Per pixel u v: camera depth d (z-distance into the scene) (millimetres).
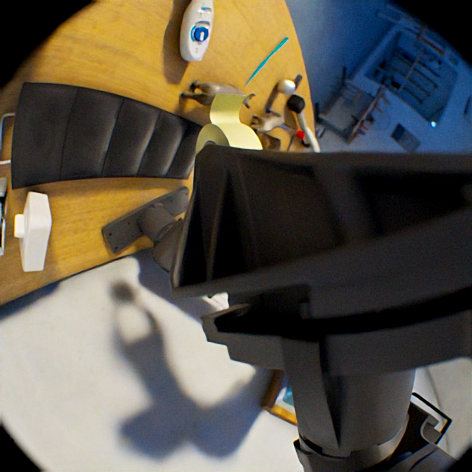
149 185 258
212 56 138
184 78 148
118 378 163
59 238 156
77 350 149
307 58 953
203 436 157
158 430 136
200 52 110
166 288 343
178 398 191
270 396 247
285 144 578
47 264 151
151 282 331
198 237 73
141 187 246
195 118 224
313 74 1250
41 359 97
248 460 143
